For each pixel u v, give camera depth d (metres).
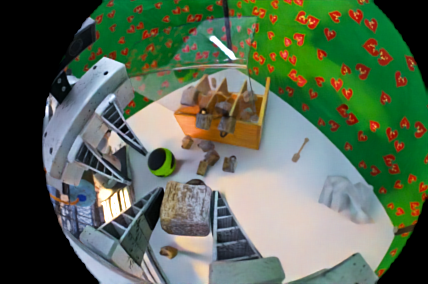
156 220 0.071
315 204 0.307
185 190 0.090
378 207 0.249
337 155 0.380
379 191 0.258
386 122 0.191
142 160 0.421
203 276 0.220
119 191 0.335
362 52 0.168
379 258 0.137
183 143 0.421
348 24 0.149
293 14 0.251
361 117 0.263
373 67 0.163
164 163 0.329
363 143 0.286
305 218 0.291
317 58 0.295
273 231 0.283
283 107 0.515
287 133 0.444
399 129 0.156
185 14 0.380
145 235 0.055
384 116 0.192
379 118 0.208
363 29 0.125
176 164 0.406
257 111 0.458
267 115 0.495
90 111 0.073
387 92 0.158
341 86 0.279
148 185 0.367
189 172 0.388
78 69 0.212
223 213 0.076
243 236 0.054
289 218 0.297
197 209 0.080
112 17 0.184
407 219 0.120
